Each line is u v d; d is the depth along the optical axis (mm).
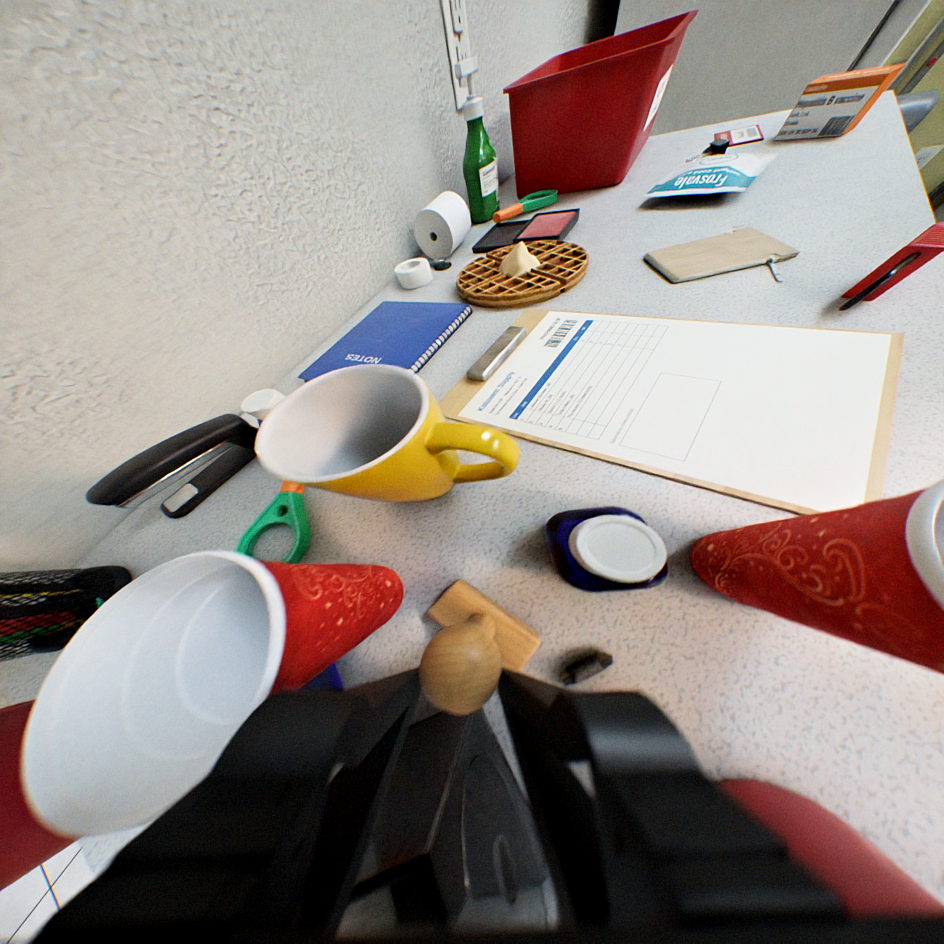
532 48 472
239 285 260
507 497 183
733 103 611
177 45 182
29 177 158
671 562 144
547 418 207
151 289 214
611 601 140
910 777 95
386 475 100
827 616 75
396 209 371
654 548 99
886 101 375
